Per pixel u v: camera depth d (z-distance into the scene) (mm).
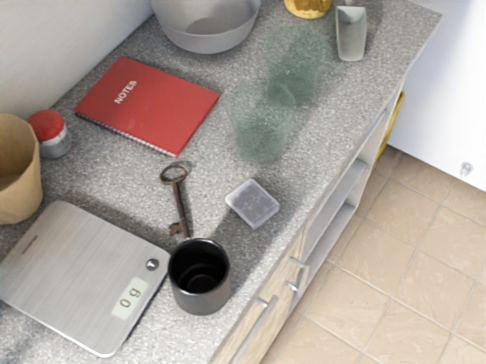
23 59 852
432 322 1661
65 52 926
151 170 883
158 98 949
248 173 879
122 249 788
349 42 1037
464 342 1628
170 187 865
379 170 1960
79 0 895
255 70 1001
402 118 1832
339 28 1050
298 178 874
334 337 1637
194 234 820
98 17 955
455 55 1529
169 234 820
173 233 816
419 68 1636
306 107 953
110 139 916
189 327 744
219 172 880
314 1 1068
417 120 1799
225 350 948
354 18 1057
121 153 901
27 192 769
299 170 882
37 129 850
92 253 784
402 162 1978
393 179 1941
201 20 1070
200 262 771
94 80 988
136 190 862
